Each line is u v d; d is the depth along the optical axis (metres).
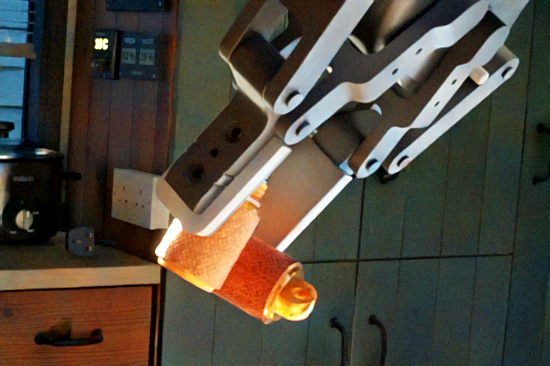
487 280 2.409
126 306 1.949
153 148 2.018
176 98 1.959
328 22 0.296
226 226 0.346
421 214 2.286
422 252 2.299
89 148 2.228
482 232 2.384
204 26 1.968
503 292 2.440
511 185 2.415
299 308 0.363
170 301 1.995
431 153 2.282
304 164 0.382
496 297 2.430
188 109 1.970
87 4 2.241
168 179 0.338
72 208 2.290
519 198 2.433
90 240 1.980
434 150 2.285
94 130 2.210
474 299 2.395
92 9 2.222
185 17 1.945
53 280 1.845
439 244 2.322
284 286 0.362
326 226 2.160
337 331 2.205
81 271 1.871
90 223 2.223
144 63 2.008
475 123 2.337
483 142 2.356
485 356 2.433
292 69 0.303
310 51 0.300
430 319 2.333
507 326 2.459
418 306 2.311
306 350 2.172
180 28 1.950
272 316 0.366
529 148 2.432
